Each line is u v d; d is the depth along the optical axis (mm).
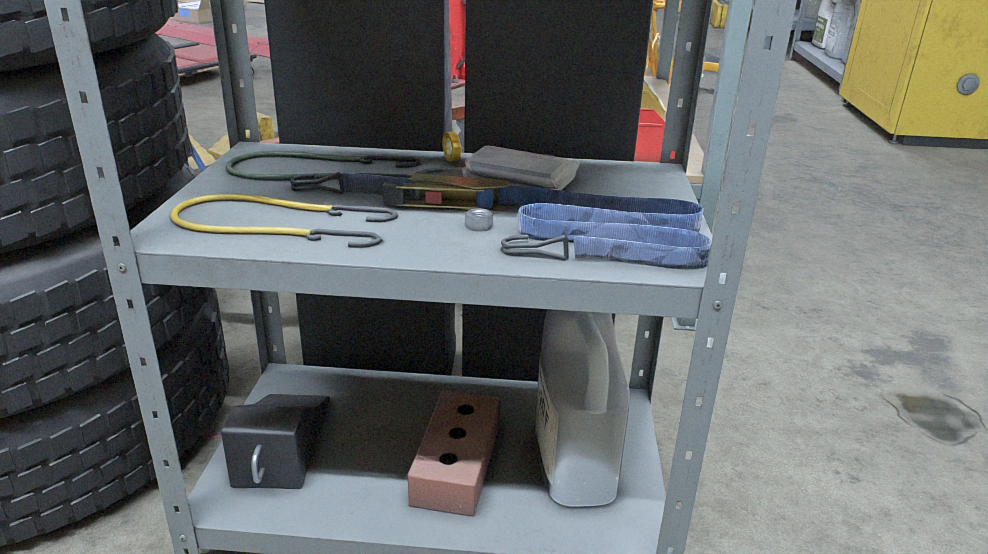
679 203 898
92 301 983
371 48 1081
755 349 1575
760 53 649
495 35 1061
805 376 1493
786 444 1310
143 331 842
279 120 1141
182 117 1150
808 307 1737
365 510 1017
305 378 1279
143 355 858
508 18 1048
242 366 1477
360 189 949
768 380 1478
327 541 975
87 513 1085
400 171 1033
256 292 1241
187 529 983
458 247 826
